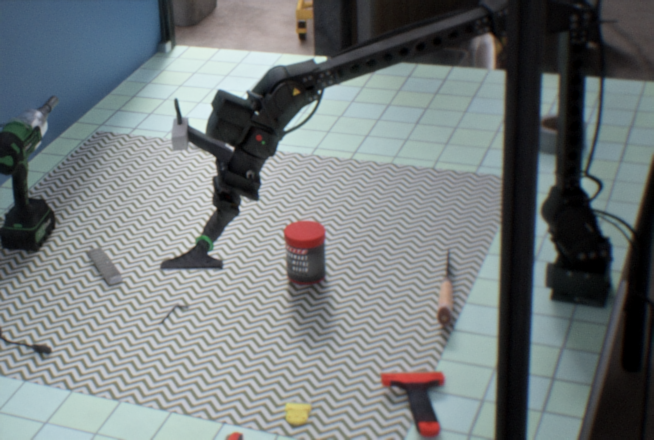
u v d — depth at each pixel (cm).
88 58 317.2
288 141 293.3
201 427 201.4
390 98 309.7
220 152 207.7
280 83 200.7
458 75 318.5
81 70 314.6
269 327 224.8
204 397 208.2
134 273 246.1
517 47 119.4
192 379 213.0
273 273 241.2
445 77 318.1
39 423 206.3
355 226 254.4
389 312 225.5
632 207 250.9
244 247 251.1
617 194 256.2
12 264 253.8
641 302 321.9
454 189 264.4
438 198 261.6
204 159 288.7
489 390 202.9
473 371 207.8
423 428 192.7
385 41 204.1
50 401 211.4
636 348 327.8
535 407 197.9
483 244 243.4
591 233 216.9
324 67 202.7
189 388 210.8
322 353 216.2
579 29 201.1
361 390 205.9
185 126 207.5
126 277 245.0
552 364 207.4
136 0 337.8
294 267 235.4
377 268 239.2
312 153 286.4
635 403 319.7
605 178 262.7
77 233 262.9
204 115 311.2
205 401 207.2
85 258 253.2
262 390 208.4
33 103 295.5
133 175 284.8
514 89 121.1
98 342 225.7
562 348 211.1
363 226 254.1
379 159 280.5
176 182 279.6
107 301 237.8
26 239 255.8
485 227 249.1
